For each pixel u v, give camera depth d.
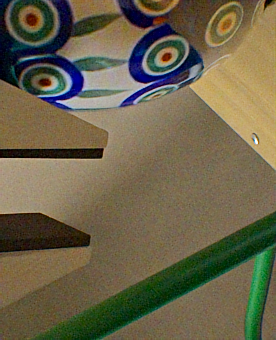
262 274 0.805
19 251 0.155
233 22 0.360
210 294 1.197
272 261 0.795
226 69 0.452
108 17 0.334
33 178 0.923
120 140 0.954
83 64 0.344
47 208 0.957
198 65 0.367
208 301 1.204
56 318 1.067
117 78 0.353
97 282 1.067
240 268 1.197
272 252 0.781
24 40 0.338
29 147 0.149
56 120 0.152
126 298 0.717
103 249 1.039
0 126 0.144
